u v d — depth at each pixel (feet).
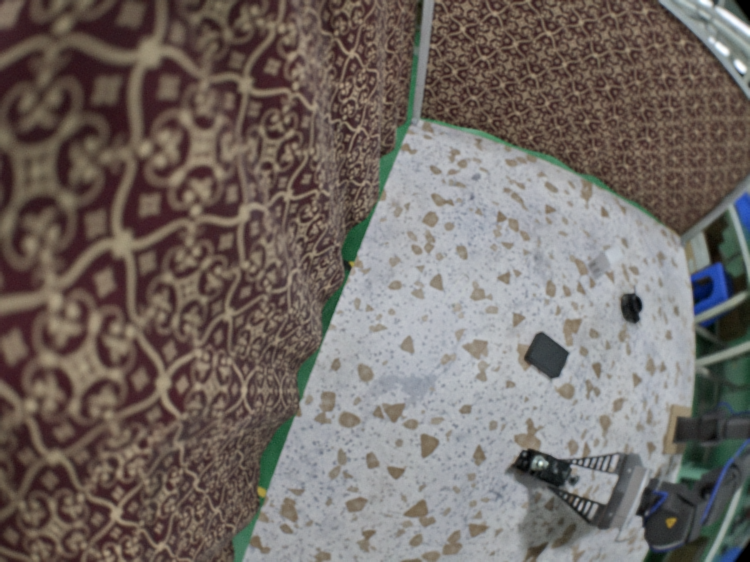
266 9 0.388
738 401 2.371
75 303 0.266
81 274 0.277
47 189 0.191
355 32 0.838
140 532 0.405
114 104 0.228
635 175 1.791
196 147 0.402
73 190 0.235
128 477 0.418
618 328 1.621
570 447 1.349
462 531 1.214
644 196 1.937
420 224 1.987
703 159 1.064
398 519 1.280
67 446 0.244
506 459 1.377
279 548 1.198
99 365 0.310
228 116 0.480
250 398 0.913
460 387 1.570
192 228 0.488
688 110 0.875
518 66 1.596
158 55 0.242
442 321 1.725
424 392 1.571
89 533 0.232
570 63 1.336
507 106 1.988
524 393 1.525
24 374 0.166
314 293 1.502
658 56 0.755
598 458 0.960
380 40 1.030
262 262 0.768
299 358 1.537
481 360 1.623
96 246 0.302
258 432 1.214
